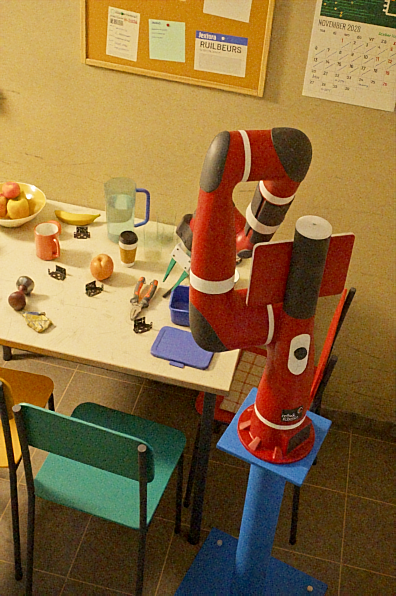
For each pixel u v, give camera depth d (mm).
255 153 1615
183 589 2517
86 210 2851
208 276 1729
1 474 2814
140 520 2116
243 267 2671
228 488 2871
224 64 2467
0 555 2558
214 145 1619
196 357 2272
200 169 2699
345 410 3156
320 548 2708
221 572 2580
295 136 1640
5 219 2739
